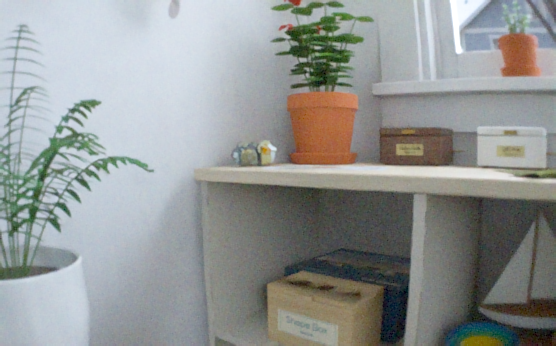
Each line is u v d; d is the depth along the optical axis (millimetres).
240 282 809
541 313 563
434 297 538
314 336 644
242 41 846
